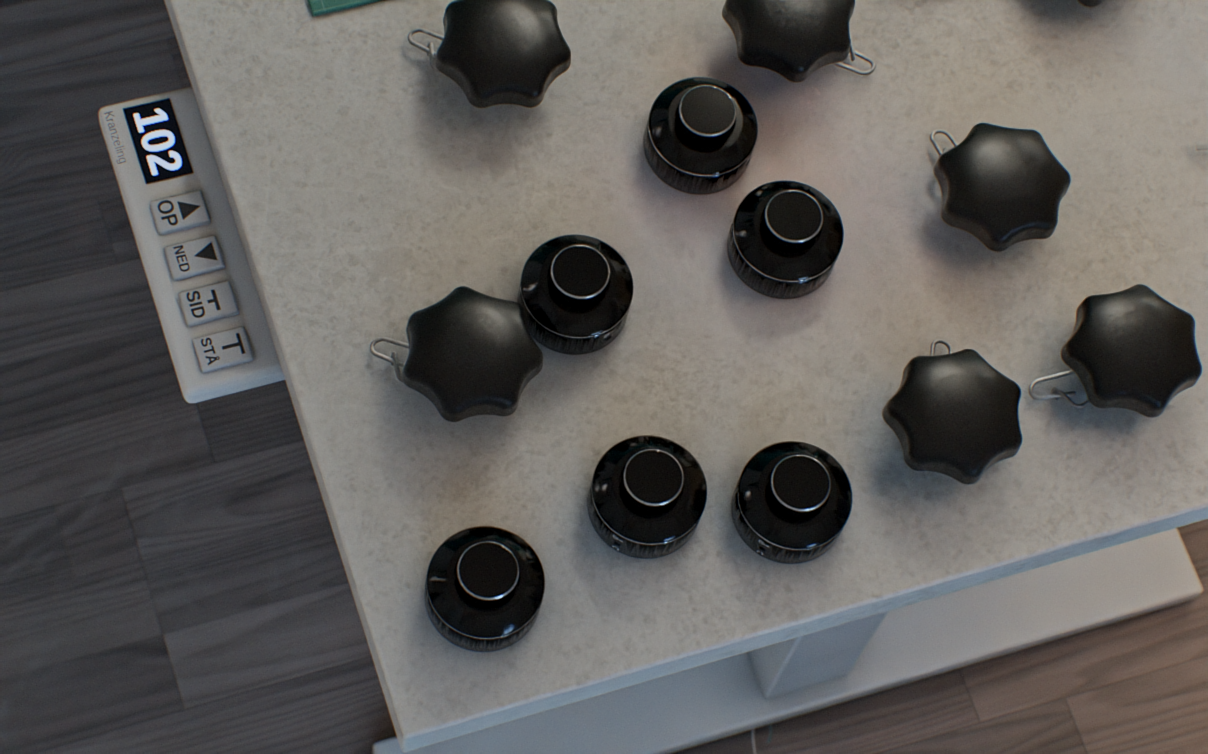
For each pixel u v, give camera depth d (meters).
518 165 1.304
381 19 1.325
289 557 2.291
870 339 1.290
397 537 1.230
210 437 2.322
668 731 2.238
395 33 1.323
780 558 1.238
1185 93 1.355
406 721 1.200
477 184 1.298
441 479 1.242
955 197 1.282
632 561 1.237
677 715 2.244
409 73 1.316
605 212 1.300
